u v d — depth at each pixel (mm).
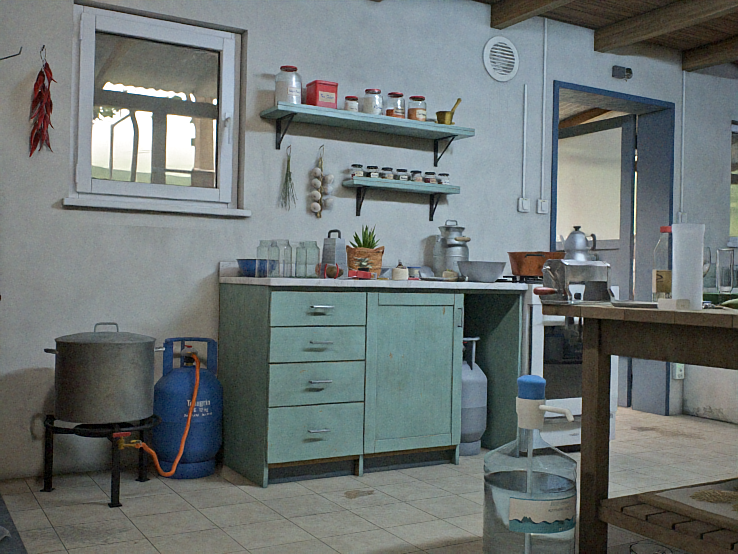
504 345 4073
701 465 3902
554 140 4851
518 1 4407
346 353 3471
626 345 2409
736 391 5105
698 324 2065
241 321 3552
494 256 4639
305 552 2539
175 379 3430
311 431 3350
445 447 3758
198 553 2508
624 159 5711
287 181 3943
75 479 3369
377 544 2631
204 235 3771
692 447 4332
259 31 3906
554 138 4851
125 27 3638
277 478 3374
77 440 3489
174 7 3696
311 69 4047
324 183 4086
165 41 3750
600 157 5929
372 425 3538
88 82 3558
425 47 4393
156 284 3659
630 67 5194
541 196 4804
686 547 2214
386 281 3552
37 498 3074
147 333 3639
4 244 3341
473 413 3978
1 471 3338
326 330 3422
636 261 5592
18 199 3367
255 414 3389
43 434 3419
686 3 4438
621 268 5711
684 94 5440
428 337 3694
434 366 3712
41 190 3412
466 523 2881
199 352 3761
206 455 3451
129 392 3066
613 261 5809
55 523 2774
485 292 3873
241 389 3533
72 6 3472
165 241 3679
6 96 3343
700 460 4013
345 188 4147
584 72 4990
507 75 4661
